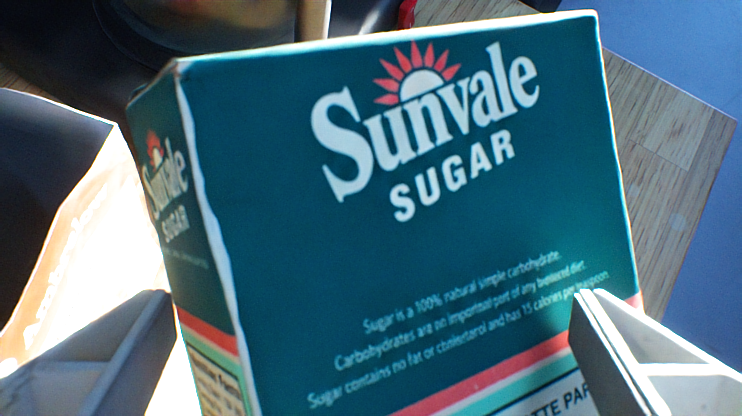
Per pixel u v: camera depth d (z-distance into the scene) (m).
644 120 0.423
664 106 0.430
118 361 0.098
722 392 0.095
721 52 1.711
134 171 0.225
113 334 0.111
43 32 0.347
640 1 1.752
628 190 0.399
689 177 0.409
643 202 0.397
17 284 0.304
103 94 0.338
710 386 0.095
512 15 0.447
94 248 0.214
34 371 0.096
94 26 0.353
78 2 0.358
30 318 0.182
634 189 0.400
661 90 0.436
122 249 0.240
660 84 0.438
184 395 0.318
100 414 0.088
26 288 0.174
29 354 0.189
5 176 0.264
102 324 0.109
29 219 0.293
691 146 0.419
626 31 1.700
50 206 0.282
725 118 0.433
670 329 1.363
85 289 0.218
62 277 0.194
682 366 0.095
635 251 0.382
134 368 0.100
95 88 0.338
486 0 0.450
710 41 1.722
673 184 0.405
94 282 0.225
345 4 0.381
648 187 0.402
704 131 0.426
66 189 0.254
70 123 0.202
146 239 0.269
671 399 0.096
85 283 0.217
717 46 1.718
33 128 0.212
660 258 0.382
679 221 0.395
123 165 0.214
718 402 0.096
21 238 0.292
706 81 1.662
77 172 0.236
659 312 0.368
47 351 0.100
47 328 0.195
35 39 0.345
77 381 0.097
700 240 1.463
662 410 0.086
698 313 1.386
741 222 1.496
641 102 0.429
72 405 0.099
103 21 0.351
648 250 0.383
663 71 1.658
